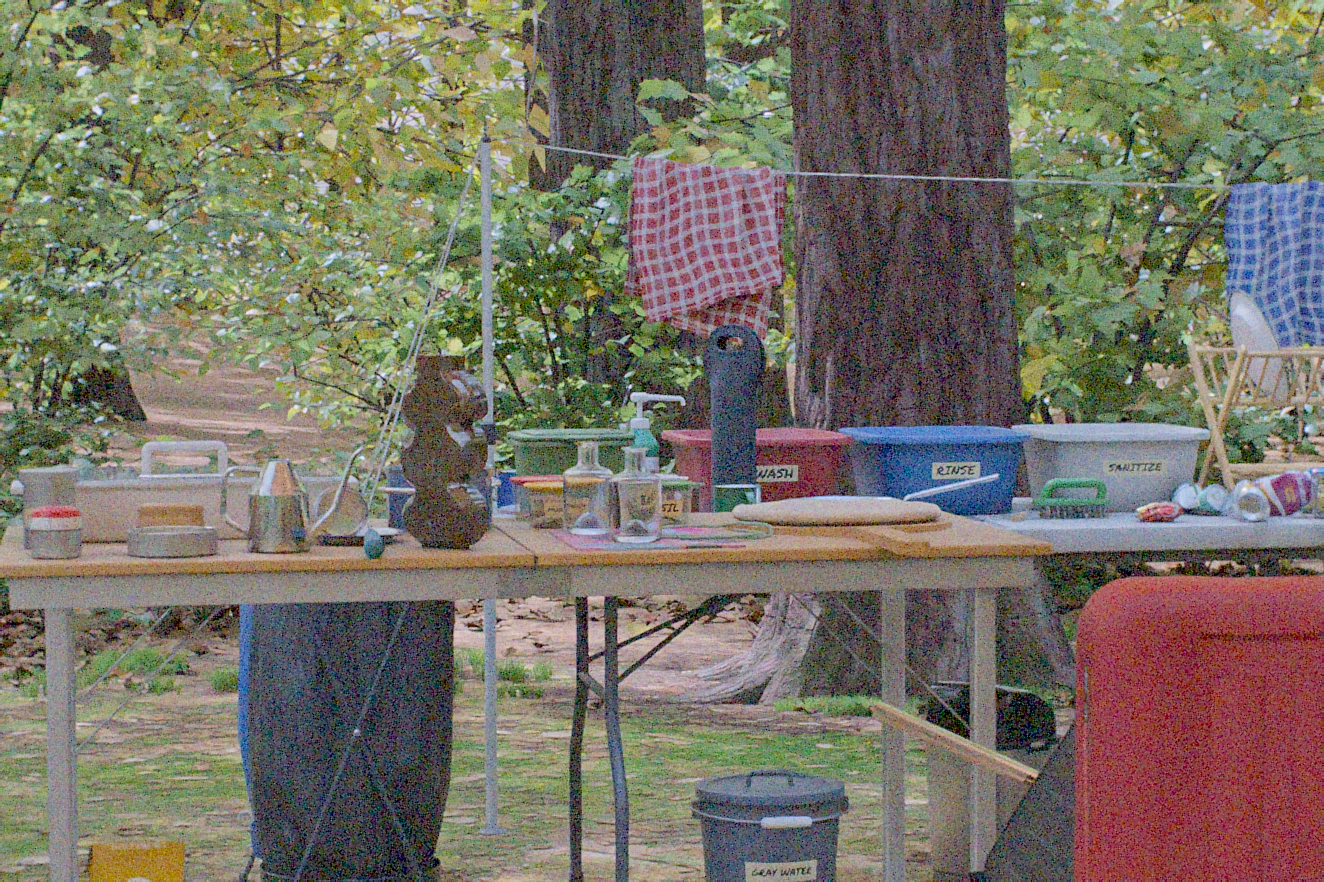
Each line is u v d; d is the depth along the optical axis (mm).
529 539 4326
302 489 4157
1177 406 11458
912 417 9234
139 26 44667
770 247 7208
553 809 7513
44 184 16412
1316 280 7448
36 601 4037
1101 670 1914
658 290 7196
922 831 7185
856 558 4176
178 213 18028
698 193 7207
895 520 4392
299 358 15602
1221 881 1933
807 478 6230
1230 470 6526
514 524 4578
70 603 4044
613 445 5890
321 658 5799
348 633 5838
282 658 5849
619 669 10097
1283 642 1930
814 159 9316
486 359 7153
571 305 13164
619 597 11868
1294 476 6195
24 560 4065
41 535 4073
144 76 16517
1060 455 6340
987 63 9301
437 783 5962
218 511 4342
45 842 7119
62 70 16297
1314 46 12580
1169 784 1926
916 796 7659
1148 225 12665
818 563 4189
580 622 6423
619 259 12955
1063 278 11445
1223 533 6035
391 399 22292
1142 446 6322
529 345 13009
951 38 9224
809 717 8999
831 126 9262
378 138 37819
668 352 13224
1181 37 12903
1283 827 1940
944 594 9178
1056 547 5987
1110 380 11701
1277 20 42215
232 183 16639
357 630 5828
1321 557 6105
